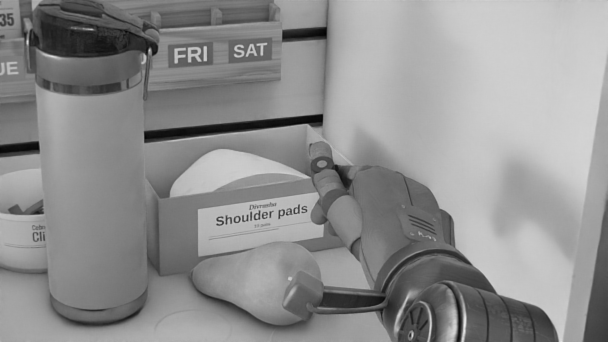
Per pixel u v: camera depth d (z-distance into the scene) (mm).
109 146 825
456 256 665
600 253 1449
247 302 884
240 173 996
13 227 943
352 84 1130
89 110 808
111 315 885
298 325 904
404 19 992
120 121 822
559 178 776
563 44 752
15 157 1132
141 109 844
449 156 937
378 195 724
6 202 1019
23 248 953
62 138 820
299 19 1173
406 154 1021
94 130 815
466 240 924
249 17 1140
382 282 661
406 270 641
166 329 893
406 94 1006
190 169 1039
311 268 886
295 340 884
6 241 953
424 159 985
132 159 845
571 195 763
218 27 1104
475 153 891
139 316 909
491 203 875
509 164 841
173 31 1090
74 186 834
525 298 840
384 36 1039
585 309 791
